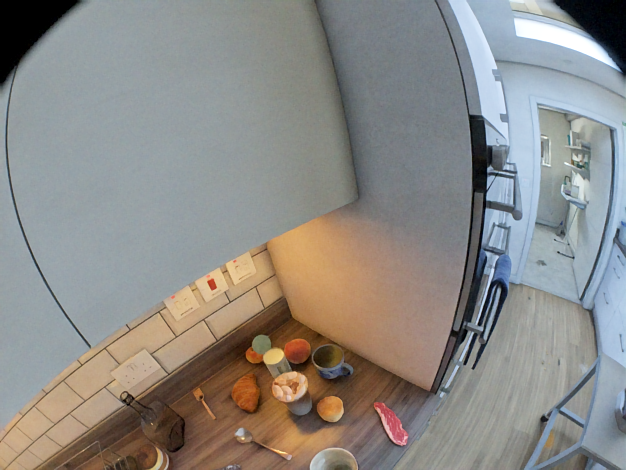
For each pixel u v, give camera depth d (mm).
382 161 319
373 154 323
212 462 441
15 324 82
